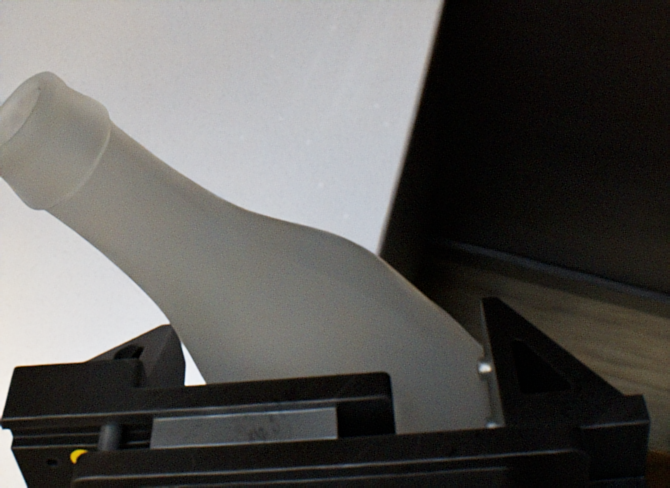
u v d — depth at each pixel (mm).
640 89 748
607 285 1320
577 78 767
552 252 1286
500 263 1378
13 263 569
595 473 248
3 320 561
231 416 238
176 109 572
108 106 582
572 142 898
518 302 1434
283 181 546
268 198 546
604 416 240
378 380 234
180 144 566
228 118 564
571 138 890
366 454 219
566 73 766
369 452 219
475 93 864
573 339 1402
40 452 255
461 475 214
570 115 841
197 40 581
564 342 1404
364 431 237
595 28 682
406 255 966
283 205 543
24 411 250
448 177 1122
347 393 233
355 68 555
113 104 582
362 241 528
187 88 574
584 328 1402
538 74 785
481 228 1286
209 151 561
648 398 1356
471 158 1033
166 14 590
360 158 540
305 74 560
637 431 238
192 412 240
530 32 721
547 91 810
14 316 560
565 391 249
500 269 1413
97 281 555
